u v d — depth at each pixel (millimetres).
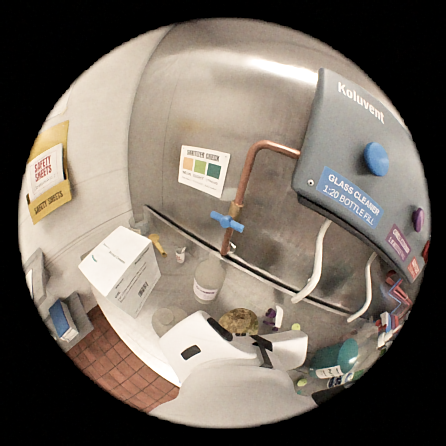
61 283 253
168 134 362
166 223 539
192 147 337
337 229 235
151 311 299
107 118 302
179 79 231
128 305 227
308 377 118
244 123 245
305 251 305
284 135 218
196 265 502
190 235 521
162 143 393
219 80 200
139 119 397
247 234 380
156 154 432
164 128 358
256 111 217
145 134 417
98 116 245
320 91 67
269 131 229
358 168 91
